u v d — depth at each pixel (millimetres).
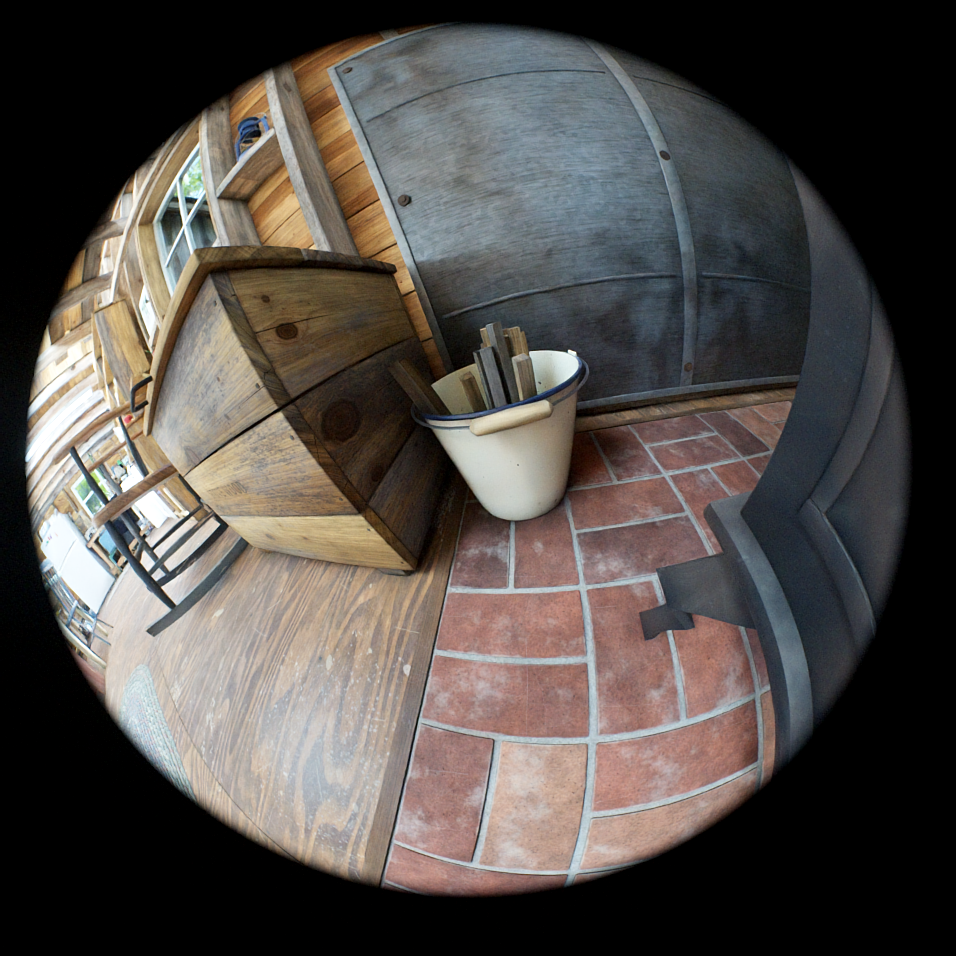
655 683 146
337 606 359
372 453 309
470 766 128
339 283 261
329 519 293
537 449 287
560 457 322
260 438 210
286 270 175
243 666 254
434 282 438
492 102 138
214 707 156
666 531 286
